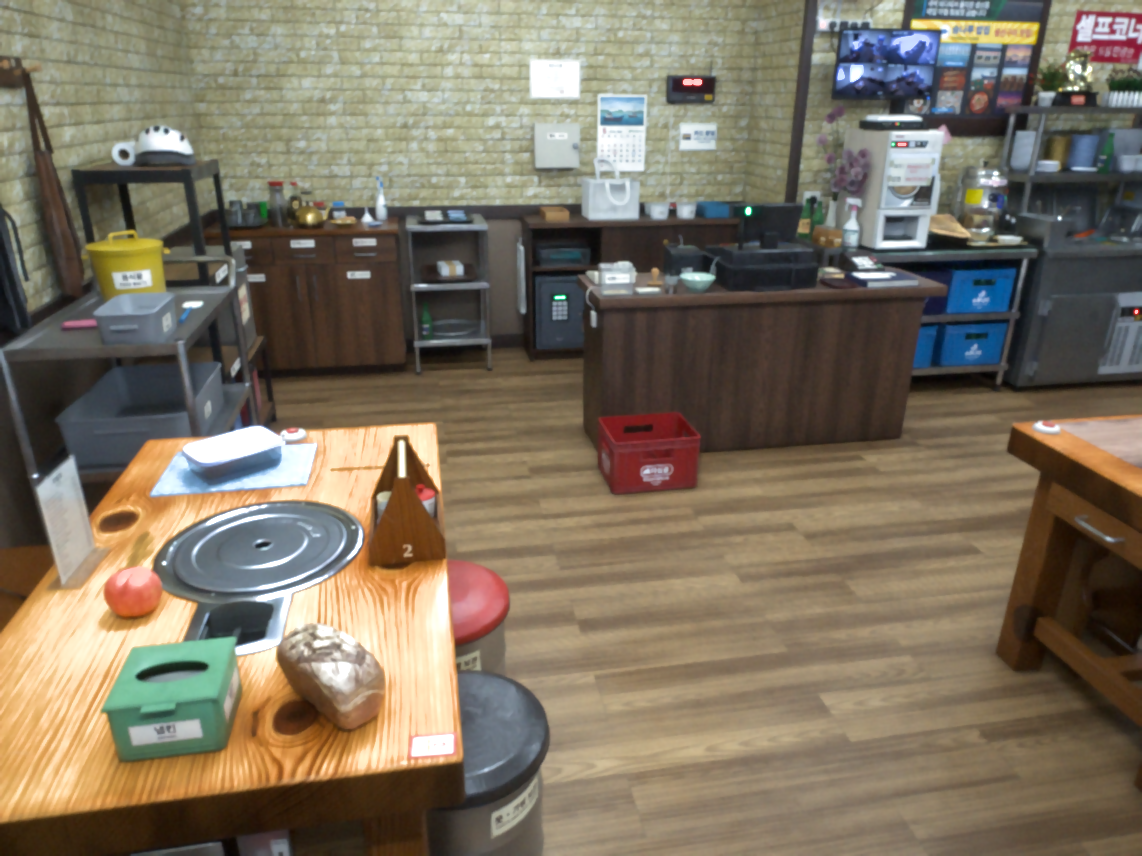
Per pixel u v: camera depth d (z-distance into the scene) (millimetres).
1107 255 4273
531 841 1529
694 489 3406
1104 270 4351
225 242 3337
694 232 4899
